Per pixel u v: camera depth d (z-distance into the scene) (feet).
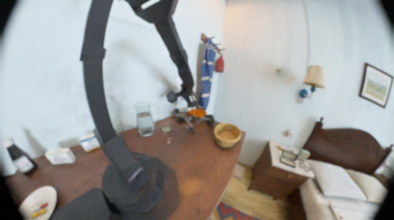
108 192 0.167
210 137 1.283
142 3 0.234
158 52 1.219
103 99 0.184
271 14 1.450
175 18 1.159
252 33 2.148
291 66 1.639
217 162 0.819
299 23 0.968
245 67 2.669
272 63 2.039
